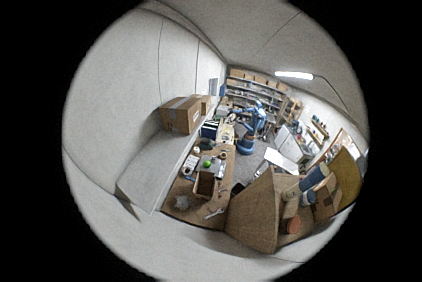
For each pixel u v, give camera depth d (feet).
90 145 0.286
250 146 7.694
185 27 0.914
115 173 0.694
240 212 1.450
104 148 0.526
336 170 0.582
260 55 2.896
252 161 7.521
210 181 3.007
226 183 3.037
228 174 3.343
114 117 0.648
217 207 2.314
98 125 0.402
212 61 3.764
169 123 1.614
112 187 0.570
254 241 0.522
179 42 1.163
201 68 2.896
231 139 5.785
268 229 0.497
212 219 1.976
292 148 6.298
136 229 0.284
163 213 1.882
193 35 1.383
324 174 0.348
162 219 1.187
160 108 1.419
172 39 0.934
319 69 0.870
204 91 4.108
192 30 1.125
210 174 2.632
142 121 1.231
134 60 0.569
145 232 0.340
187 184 2.836
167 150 1.376
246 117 13.436
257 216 0.844
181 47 1.333
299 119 7.314
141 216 0.681
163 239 0.399
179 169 3.288
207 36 1.793
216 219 1.984
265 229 0.536
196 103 1.726
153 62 0.931
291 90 8.570
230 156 4.072
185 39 1.252
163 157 1.256
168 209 1.988
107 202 0.260
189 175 3.080
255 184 1.366
